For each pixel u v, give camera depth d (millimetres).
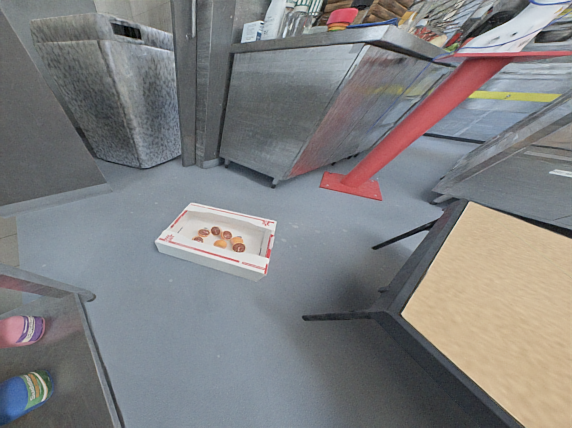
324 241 894
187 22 844
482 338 282
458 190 1041
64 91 1152
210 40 858
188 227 946
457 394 247
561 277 379
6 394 279
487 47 689
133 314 595
